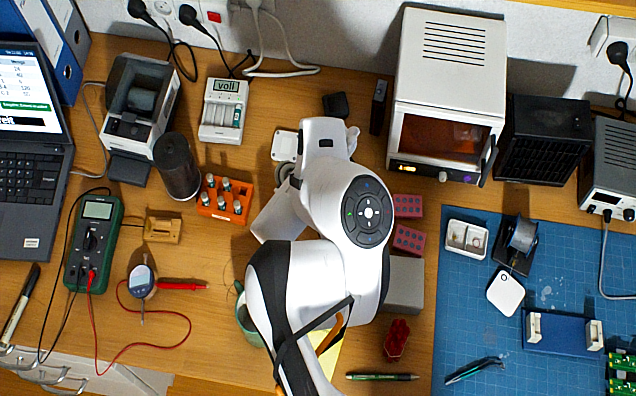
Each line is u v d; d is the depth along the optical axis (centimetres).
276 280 67.8
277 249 70.1
